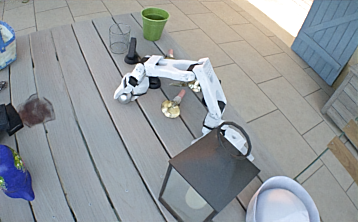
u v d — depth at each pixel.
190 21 2.700
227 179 0.409
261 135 1.795
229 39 2.605
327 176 1.649
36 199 0.512
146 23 0.942
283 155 1.709
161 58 0.636
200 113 0.802
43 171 0.565
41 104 0.698
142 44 0.987
